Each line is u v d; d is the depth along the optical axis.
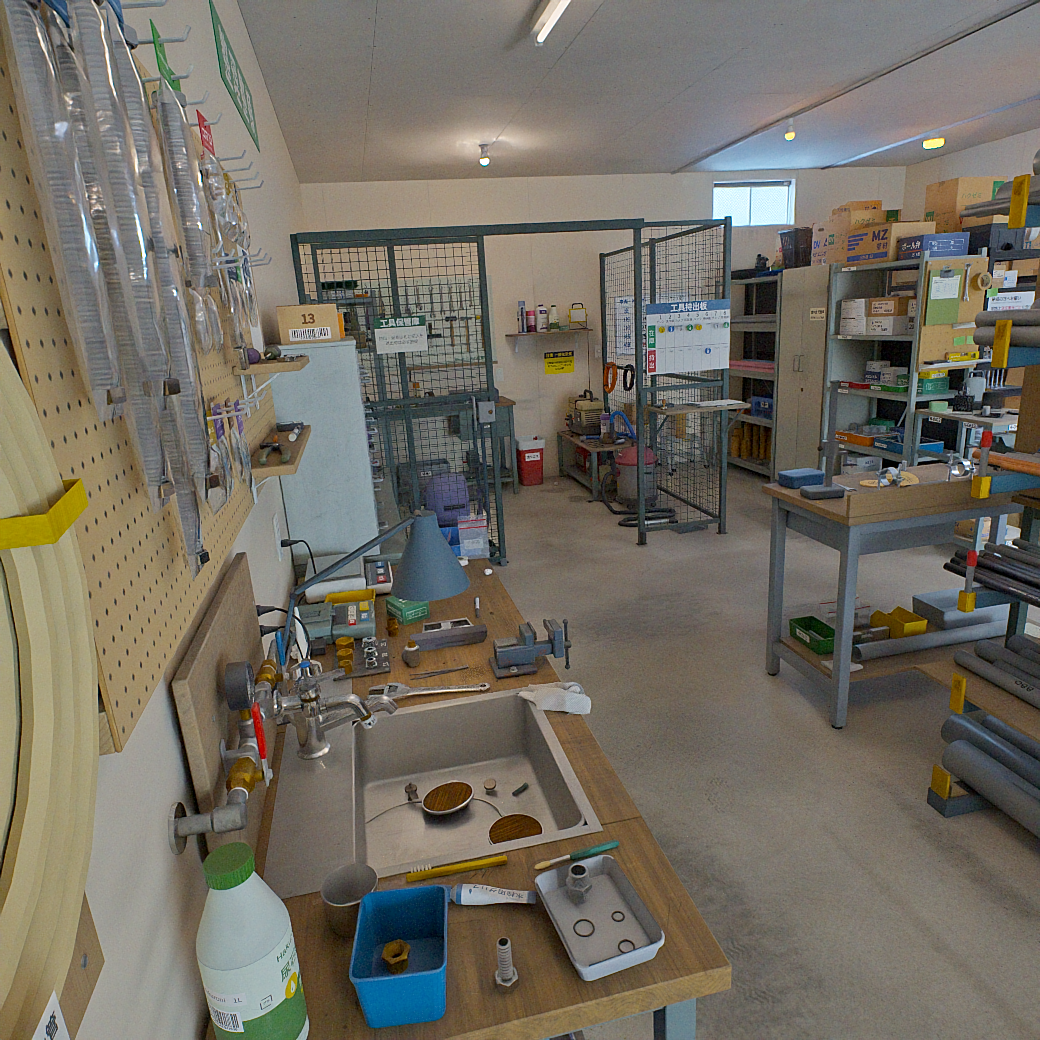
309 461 2.158
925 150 6.492
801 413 5.737
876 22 3.332
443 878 0.980
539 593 4.240
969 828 2.179
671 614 3.830
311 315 2.108
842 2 3.078
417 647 1.576
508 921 0.903
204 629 0.946
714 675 3.174
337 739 1.325
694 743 2.692
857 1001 1.670
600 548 4.969
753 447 6.930
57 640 0.389
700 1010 1.673
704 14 3.107
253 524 1.594
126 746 0.696
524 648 1.522
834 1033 1.601
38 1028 0.291
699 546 4.875
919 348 4.465
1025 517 2.522
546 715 1.361
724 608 3.861
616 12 3.025
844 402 5.513
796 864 2.085
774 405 6.081
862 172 7.152
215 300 1.332
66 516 0.381
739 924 1.897
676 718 2.863
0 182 0.524
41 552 0.382
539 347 6.914
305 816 1.121
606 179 6.638
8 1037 0.298
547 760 1.286
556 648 1.538
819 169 7.049
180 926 0.787
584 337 6.983
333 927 0.898
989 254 4.425
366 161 5.454
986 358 4.706
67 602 0.396
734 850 2.154
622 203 6.726
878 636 2.989
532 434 7.127
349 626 1.726
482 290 4.267
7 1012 0.306
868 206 5.935
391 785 1.417
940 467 3.040
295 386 2.093
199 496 1.016
